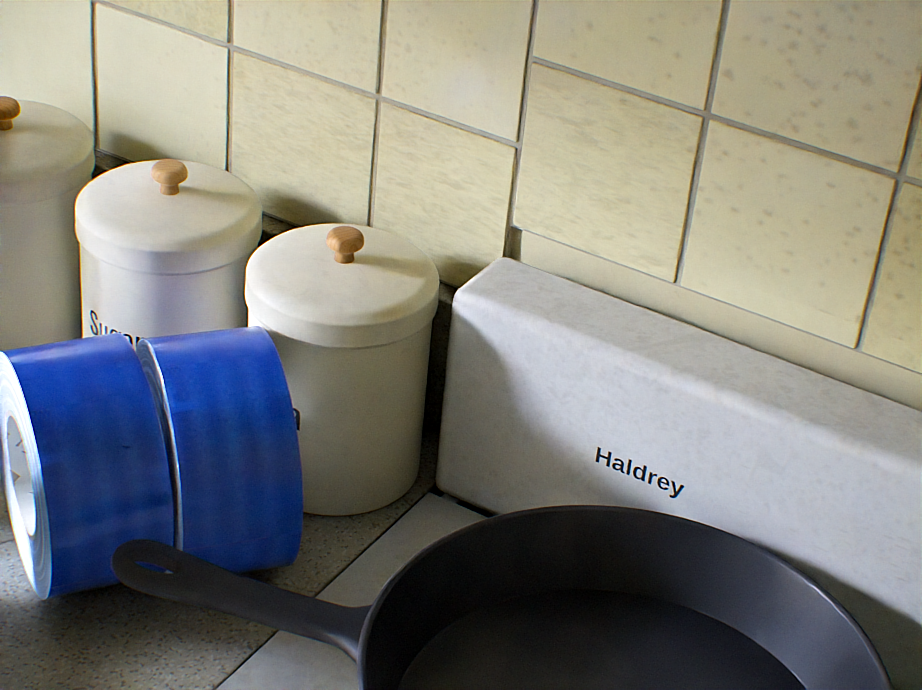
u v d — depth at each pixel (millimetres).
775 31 927
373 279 1027
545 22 996
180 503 940
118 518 934
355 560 1045
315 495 1068
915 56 895
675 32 957
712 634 977
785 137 952
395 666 921
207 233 1060
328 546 1055
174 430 936
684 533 986
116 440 931
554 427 1030
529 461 1051
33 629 976
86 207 1075
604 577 998
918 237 937
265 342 983
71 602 996
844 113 928
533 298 1025
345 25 1067
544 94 1017
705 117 973
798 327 998
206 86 1145
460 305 1026
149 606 999
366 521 1077
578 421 1019
